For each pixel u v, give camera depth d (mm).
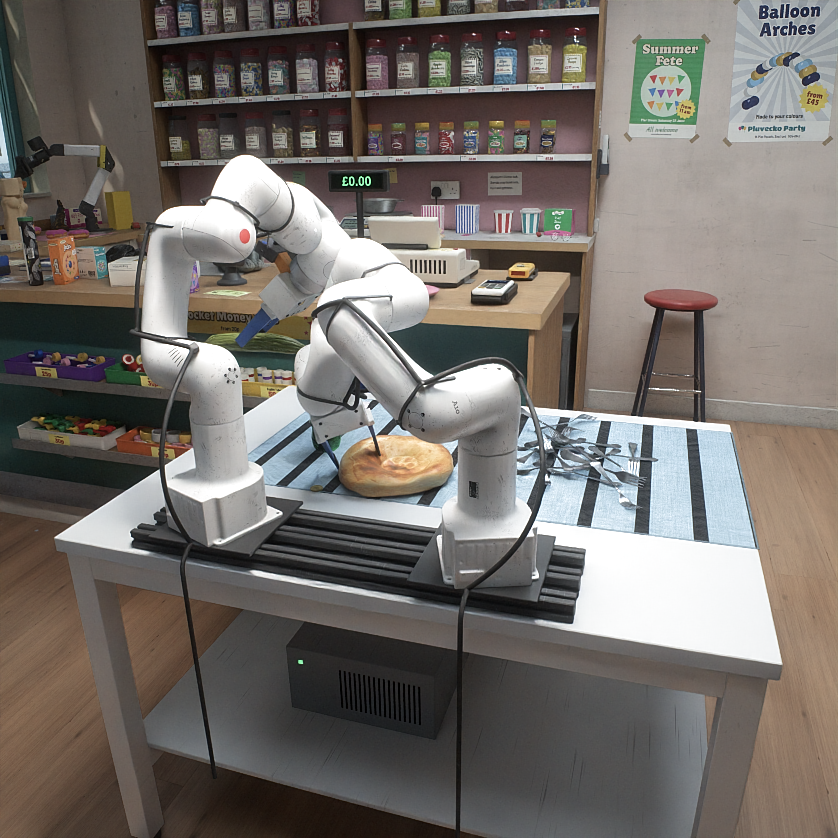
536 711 1451
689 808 1221
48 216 4085
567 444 1499
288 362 2159
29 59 3839
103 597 1230
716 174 3306
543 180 3538
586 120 3389
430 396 862
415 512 1254
